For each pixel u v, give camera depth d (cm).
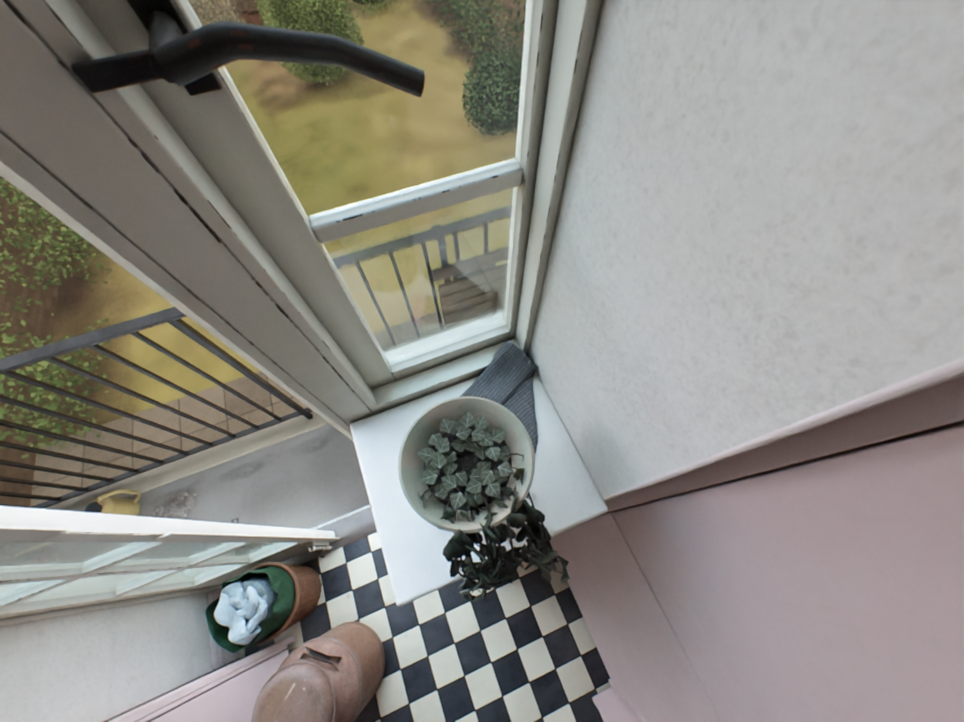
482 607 139.5
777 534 30.2
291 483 160.4
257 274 27.5
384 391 56.0
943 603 20.4
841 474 23.3
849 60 12.3
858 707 28.7
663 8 17.7
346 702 102.7
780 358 18.5
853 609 26.0
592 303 34.4
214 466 164.0
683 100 18.5
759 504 30.9
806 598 29.7
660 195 22.0
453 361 58.0
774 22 13.9
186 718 84.6
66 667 84.2
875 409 20.1
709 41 16.3
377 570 145.3
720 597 41.8
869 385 15.2
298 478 161.3
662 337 26.6
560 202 33.3
